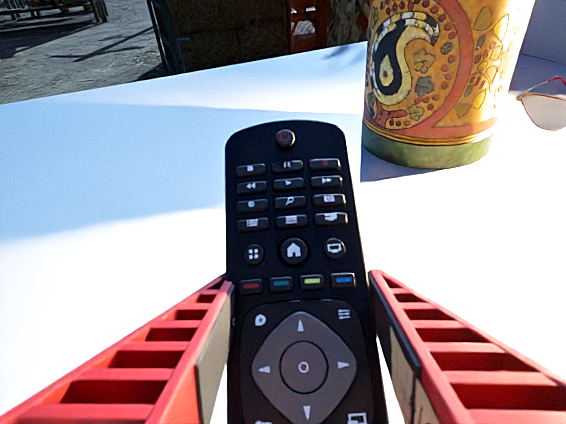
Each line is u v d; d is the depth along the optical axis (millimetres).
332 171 140
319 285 124
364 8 2312
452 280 257
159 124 530
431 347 84
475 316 232
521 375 73
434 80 325
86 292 275
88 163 447
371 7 348
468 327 92
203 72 730
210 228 325
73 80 3789
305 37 4578
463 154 365
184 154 446
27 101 663
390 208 328
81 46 5191
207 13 3040
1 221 360
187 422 77
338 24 2347
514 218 304
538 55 633
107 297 269
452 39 304
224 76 697
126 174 417
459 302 242
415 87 335
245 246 132
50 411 67
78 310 261
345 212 134
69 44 5364
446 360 83
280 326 120
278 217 133
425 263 272
